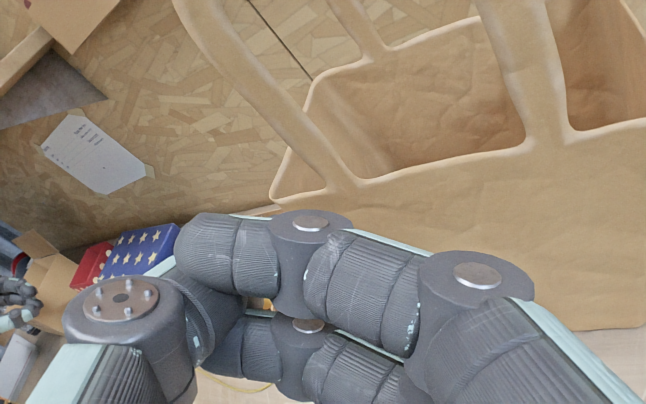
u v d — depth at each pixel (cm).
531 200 14.0
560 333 5.3
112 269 53.6
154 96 41.7
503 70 9.9
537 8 8.2
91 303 7.3
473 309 6.1
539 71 9.6
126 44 35.9
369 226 18.2
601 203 13.1
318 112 23.1
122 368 6.0
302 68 34.8
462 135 24.7
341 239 8.6
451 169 13.7
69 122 49.6
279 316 10.7
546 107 10.5
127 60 37.8
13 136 57.1
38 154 60.2
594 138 10.9
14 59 29.7
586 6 15.8
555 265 17.4
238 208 58.7
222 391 38.9
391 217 17.1
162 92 40.9
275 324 10.3
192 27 11.0
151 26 33.5
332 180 15.8
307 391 9.4
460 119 23.7
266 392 35.8
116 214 72.9
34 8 29.4
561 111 10.4
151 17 32.7
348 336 9.9
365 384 8.6
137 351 6.6
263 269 8.9
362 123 26.1
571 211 13.9
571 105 20.5
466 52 19.7
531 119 11.0
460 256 7.8
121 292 7.8
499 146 24.7
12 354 80.7
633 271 16.2
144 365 6.4
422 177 14.4
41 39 31.9
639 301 18.4
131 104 43.7
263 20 31.2
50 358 69.0
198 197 58.8
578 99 20.0
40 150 58.4
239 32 32.5
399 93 23.2
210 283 9.2
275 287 9.1
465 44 19.3
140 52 36.5
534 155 12.1
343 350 9.4
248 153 46.8
